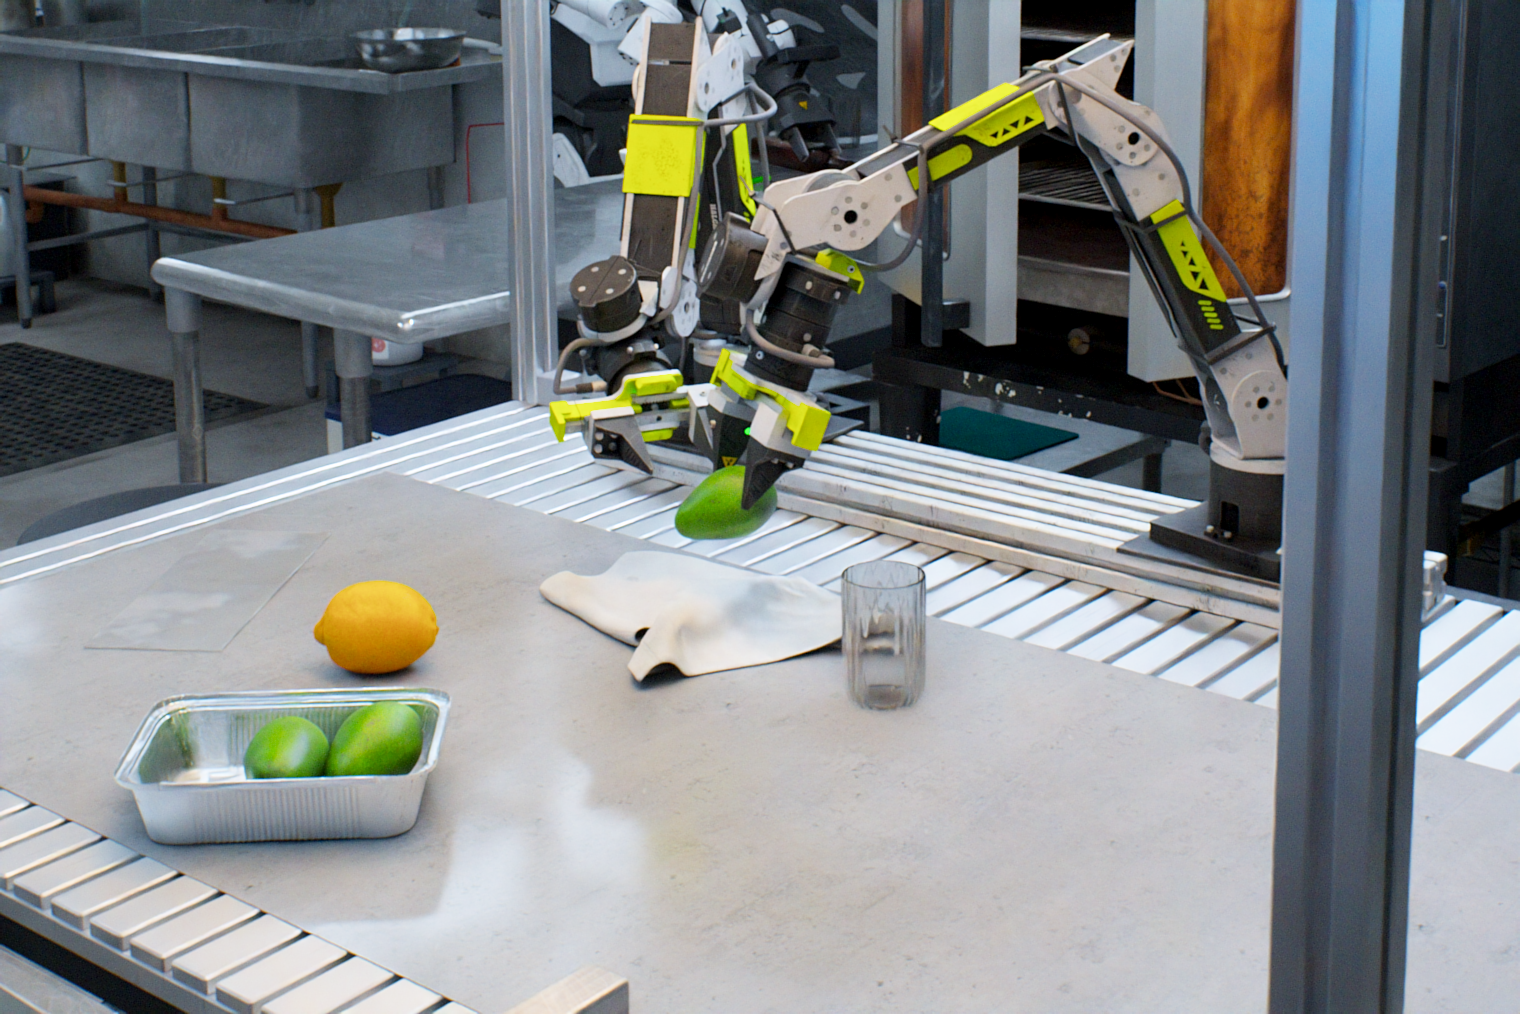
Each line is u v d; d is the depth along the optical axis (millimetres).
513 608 1903
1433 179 790
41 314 6979
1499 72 2883
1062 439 4560
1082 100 1785
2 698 1716
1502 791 1545
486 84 6200
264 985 1296
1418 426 805
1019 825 1494
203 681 1747
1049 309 3481
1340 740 814
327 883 1417
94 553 2056
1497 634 1840
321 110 5826
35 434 5586
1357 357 786
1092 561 1962
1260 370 1871
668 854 1454
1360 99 781
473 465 2323
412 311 2938
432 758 1491
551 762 1595
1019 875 1424
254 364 6329
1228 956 1324
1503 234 2952
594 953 1329
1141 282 2882
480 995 1282
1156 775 1570
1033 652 1799
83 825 1500
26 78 6505
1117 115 1794
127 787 1447
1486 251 2919
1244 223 2924
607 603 1888
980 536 2035
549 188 2537
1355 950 823
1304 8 779
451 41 5678
